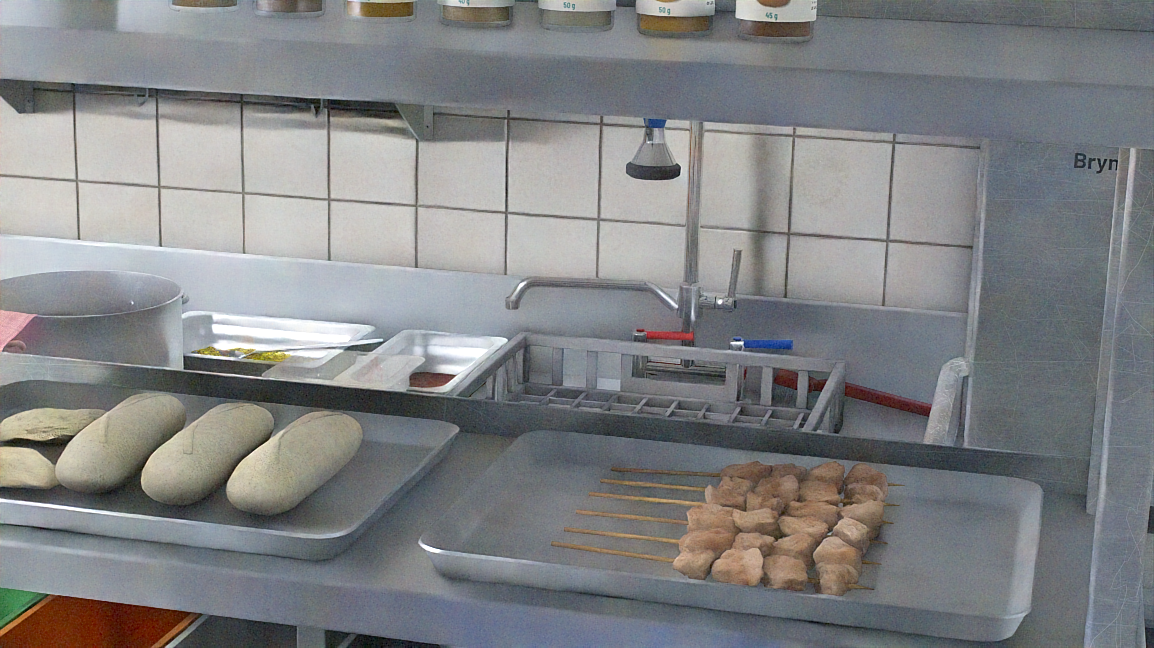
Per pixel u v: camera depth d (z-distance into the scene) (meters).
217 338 3.197
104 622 3.183
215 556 1.134
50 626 3.014
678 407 2.941
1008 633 1.036
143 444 1.243
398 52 1.019
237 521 1.183
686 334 2.980
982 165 2.834
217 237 3.257
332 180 3.183
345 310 3.204
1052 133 0.945
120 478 1.210
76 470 1.198
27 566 1.148
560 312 3.111
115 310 2.887
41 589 1.149
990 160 2.212
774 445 1.322
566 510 1.217
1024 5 1.216
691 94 0.985
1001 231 2.227
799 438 1.316
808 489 1.214
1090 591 1.001
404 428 1.341
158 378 1.428
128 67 1.059
